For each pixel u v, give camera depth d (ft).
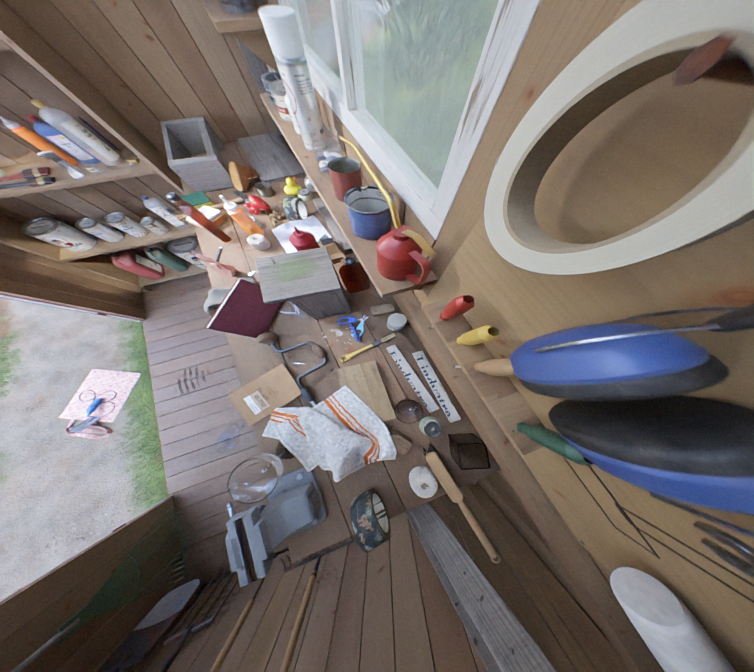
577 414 0.450
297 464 1.812
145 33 2.316
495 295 0.780
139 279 5.199
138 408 4.428
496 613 1.072
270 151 3.237
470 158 0.645
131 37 2.312
